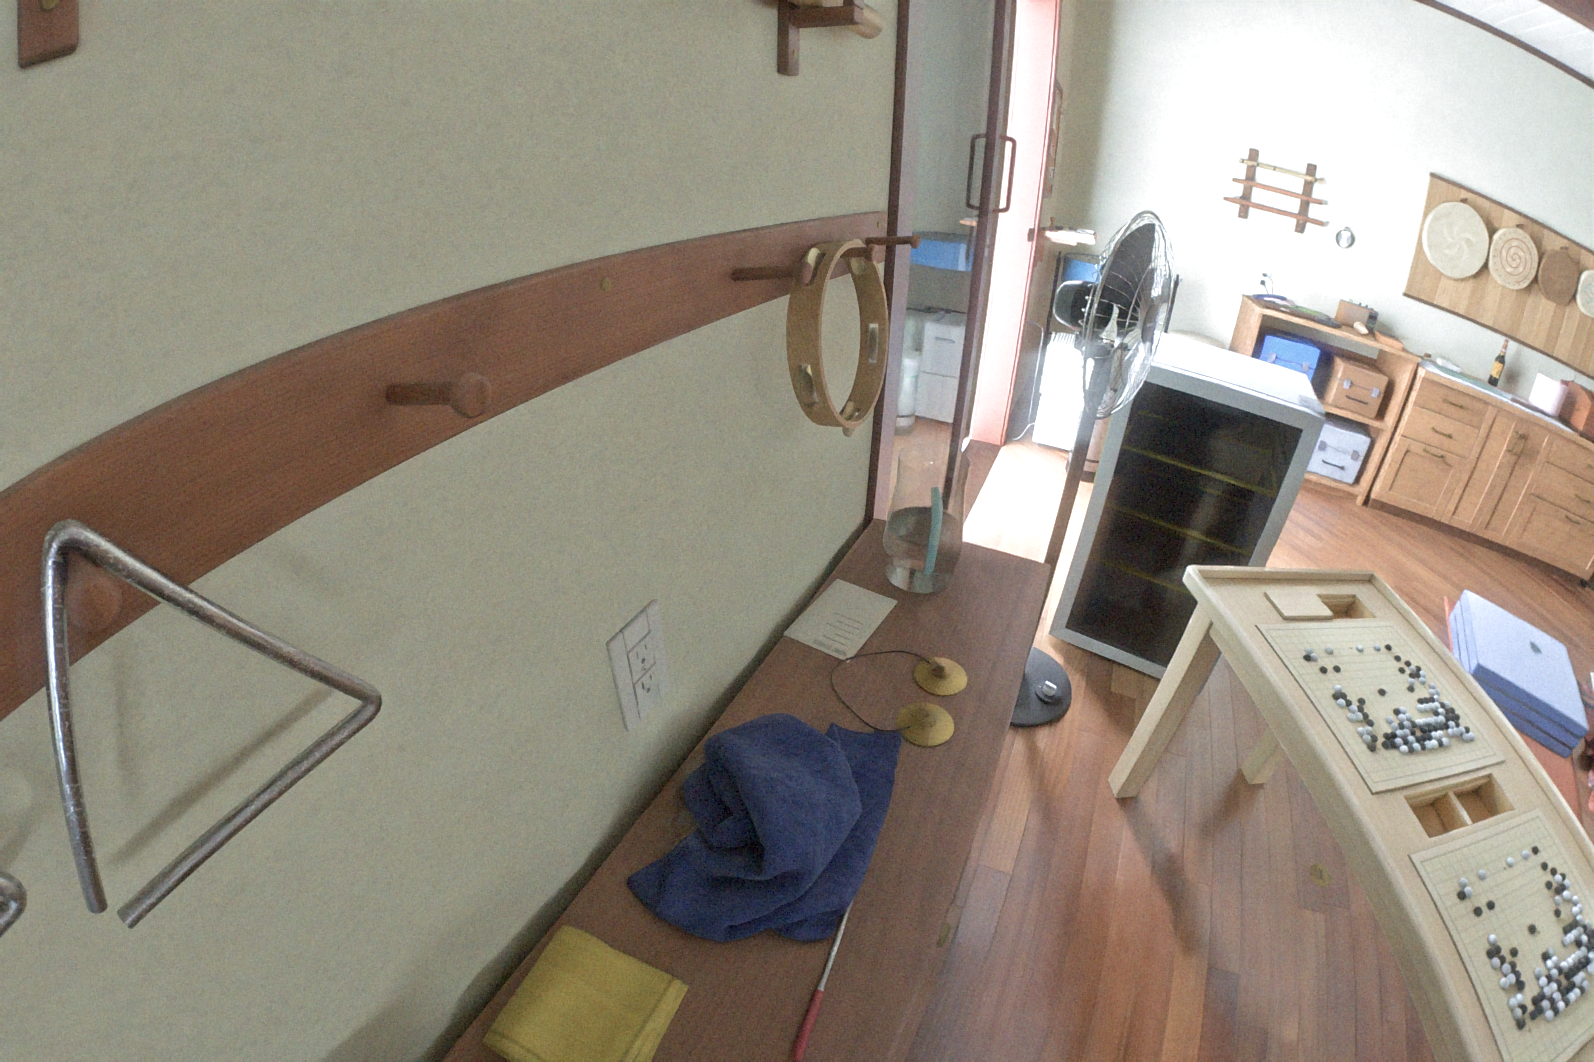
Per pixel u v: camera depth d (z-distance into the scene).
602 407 0.438
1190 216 2.761
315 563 0.268
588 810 0.554
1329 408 2.505
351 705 0.304
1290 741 0.791
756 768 0.578
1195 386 1.257
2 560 0.122
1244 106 2.329
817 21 0.452
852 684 0.773
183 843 0.215
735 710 0.735
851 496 1.020
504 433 0.363
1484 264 1.994
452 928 0.410
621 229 0.397
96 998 0.158
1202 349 1.490
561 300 0.348
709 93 0.426
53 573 0.127
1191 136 2.545
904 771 0.663
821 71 0.559
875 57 0.657
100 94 0.112
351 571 0.289
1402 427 2.317
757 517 0.723
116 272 0.148
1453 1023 0.355
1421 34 1.602
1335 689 0.800
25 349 0.123
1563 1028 0.278
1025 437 3.062
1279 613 0.973
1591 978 0.303
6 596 0.124
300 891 0.283
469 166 0.279
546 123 0.311
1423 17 1.541
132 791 0.190
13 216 0.102
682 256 0.437
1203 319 2.997
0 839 0.126
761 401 0.655
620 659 0.534
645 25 0.343
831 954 0.488
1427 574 2.100
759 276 0.493
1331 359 2.557
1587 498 1.801
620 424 0.462
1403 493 2.441
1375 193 2.191
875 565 0.986
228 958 0.237
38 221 0.112
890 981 0.472
